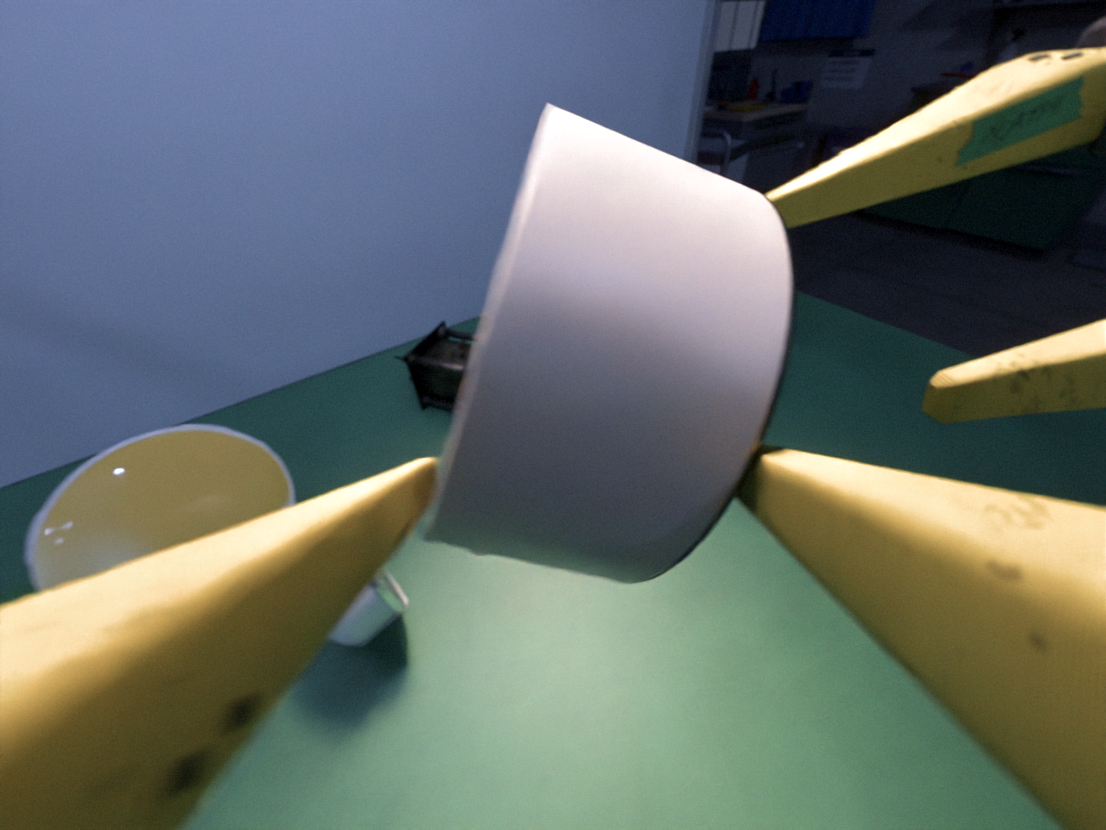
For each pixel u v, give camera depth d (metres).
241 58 0.465
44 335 0.491
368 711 0.337
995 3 2.576
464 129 0.632
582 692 0.339
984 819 0.274
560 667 0.354
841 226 3.337
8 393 0.499
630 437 0.066
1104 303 2.273
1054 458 0.492
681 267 0.066
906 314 2.292
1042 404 0.067
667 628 0.373
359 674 0.357
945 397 0.068
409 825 0.286
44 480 0.549
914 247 2.958
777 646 0.357
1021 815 0.275
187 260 0.529
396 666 0.361
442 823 0.286
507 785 0.299
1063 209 2.483
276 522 0.054
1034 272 2.584
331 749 0.320
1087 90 0.126
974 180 2.745
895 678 0.335
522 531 0.077
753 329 0.068
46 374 0.510
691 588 0.398
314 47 0.493
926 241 3.027
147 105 0.444
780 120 2.554
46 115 0.411
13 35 0.378
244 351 0.620
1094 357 0.061
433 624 0.385
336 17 0.491
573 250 0.062
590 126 0.078
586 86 0.704
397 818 0.289
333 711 0.338
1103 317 2.172
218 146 0.491
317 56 0.499
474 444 0.065
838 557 0.050
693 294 0.066
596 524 0.074
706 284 0.067
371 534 0.066
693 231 0.069
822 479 0.053
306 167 0.548
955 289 2.474
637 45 0.717
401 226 0.653
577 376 0.063
